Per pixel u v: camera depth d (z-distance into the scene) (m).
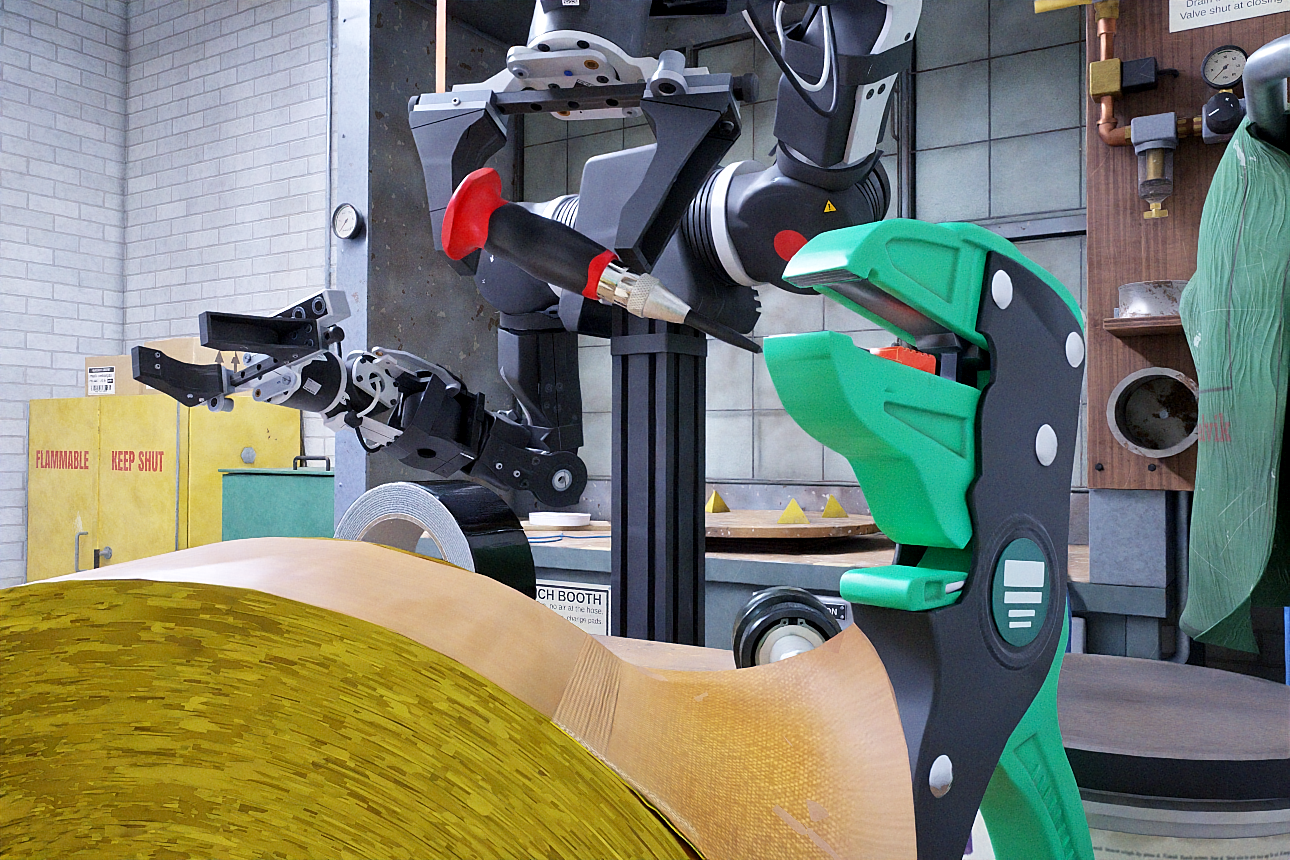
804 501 2.284
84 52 4.212
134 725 0.088
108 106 4.297
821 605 0.540
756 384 2.363
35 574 3.733
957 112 2.130
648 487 0.893
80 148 4.196
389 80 2.351
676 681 0.124
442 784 0.087
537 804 0.087
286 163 3.809
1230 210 0.727
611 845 0.086
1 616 0.088
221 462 3.425
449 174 0.494
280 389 0.862
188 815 0.087
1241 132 0.707
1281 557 0.919
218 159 4.022
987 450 0.178
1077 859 0.201
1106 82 1.370
